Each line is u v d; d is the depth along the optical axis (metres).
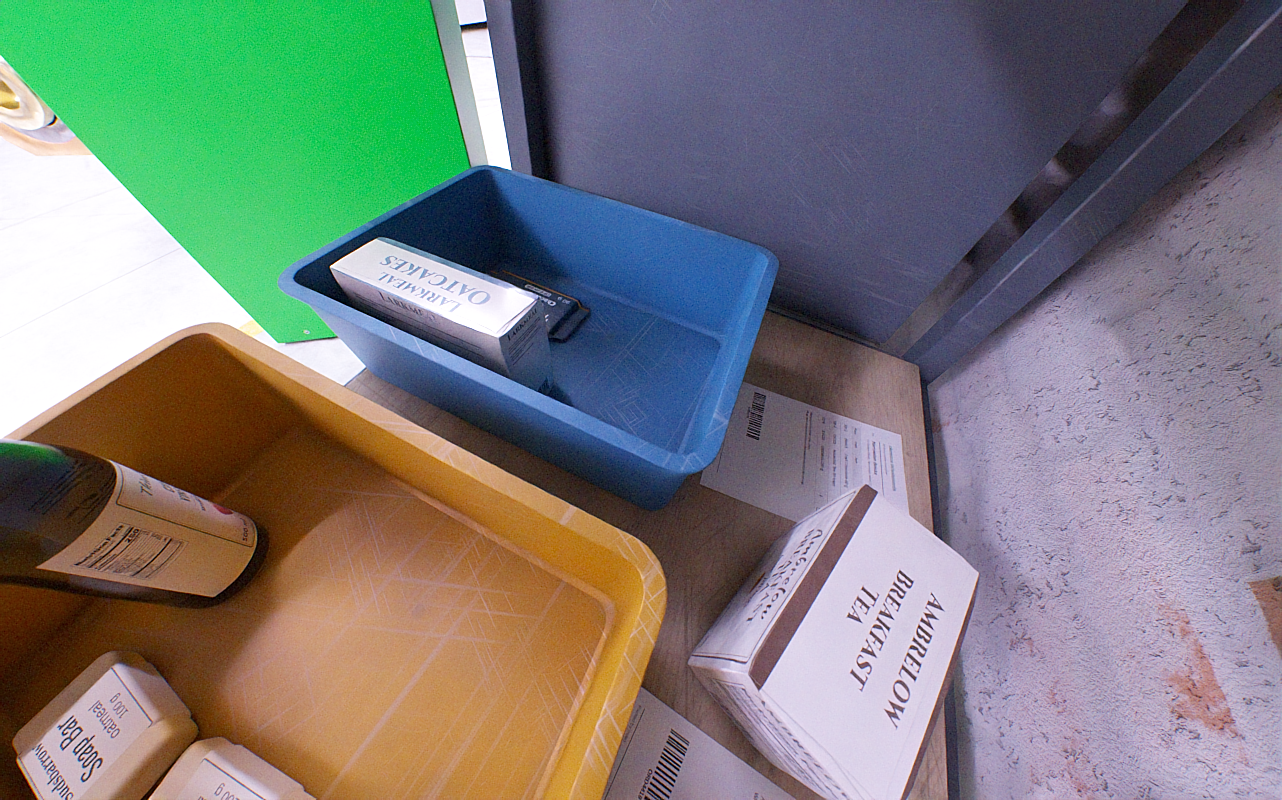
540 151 0.511
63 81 0.316
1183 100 0.232
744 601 0.243
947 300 0.583
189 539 0.212
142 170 0.388
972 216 0.366
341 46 0.358
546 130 0.498
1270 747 0.150
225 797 0.179
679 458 0.216
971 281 0.541
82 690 0.197
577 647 0.256
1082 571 0.260
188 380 0.252
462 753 0.217
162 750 0.189
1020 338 0.401
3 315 0.623
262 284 0.532
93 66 0.315
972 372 0.460
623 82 0.416
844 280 0.474
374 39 0.361
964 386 0.465
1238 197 0.238
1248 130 0.246
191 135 0.378
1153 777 0.182
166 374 0.239
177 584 0.212
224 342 0.245
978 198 0.353
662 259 0.421
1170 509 0.223
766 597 0.209
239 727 0.213
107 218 0.831
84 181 0.932
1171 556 0.212
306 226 0.486
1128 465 0.254
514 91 0.437
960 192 0.356
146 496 0.193
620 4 0.363
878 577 0.184
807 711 0.149
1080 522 0.273
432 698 0.232
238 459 0.300
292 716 0.219
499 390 0.235
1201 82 0.223
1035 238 0.335
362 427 0.235
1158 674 0.197
